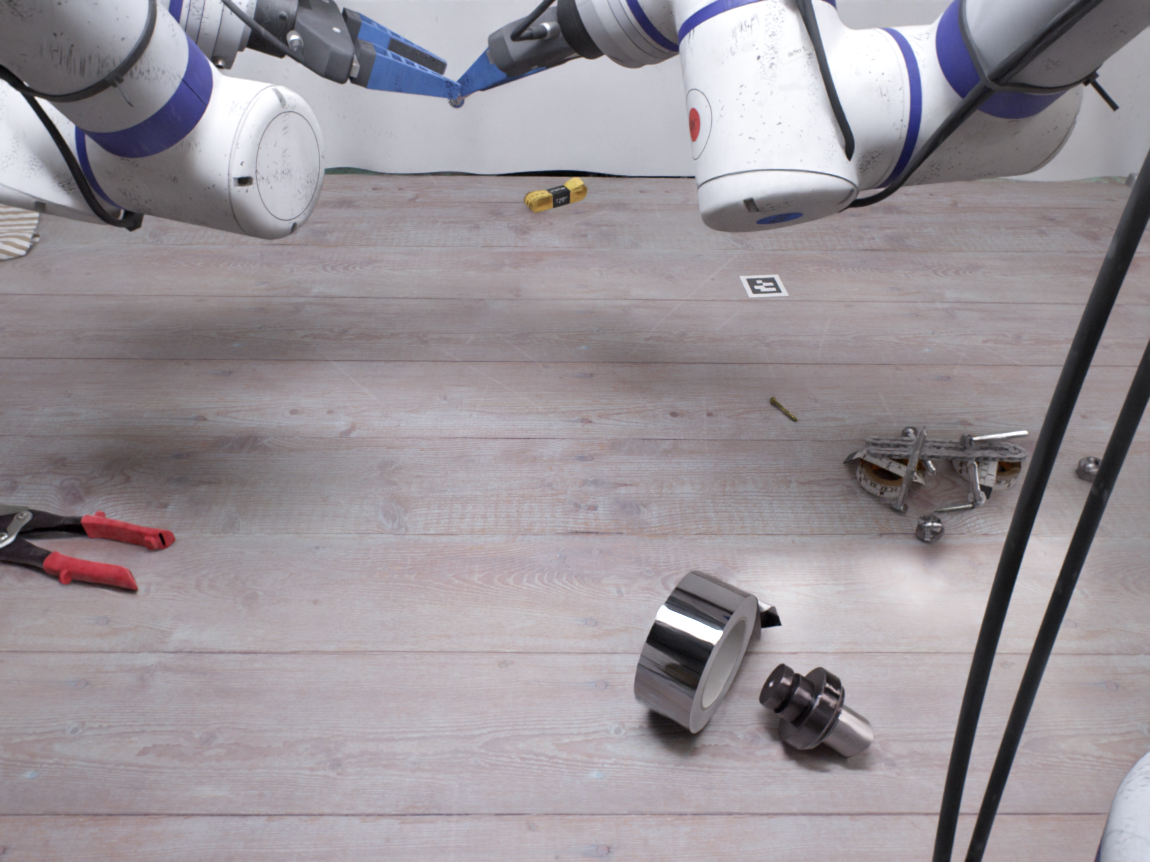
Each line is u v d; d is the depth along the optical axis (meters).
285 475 0.857
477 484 0.851
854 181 0.540
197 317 1.059
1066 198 1.333
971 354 1.025
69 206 0.607
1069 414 0.221
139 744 0.643
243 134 0.539
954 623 0.736
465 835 0.597
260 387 0.959
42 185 0.595
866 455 0.866
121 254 1.167
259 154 0.552
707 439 0.906
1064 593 0.239
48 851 0.585
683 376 0.985
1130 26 0.440
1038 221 1.276
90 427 0.905
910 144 0.545
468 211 1.273
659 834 0.599
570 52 0.668
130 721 0.657
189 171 0.550
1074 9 0.416
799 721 0.621
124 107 0.494
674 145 1.338
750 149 0.524
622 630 0.725
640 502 0.836
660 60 0.631
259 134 0.548
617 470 0.869
